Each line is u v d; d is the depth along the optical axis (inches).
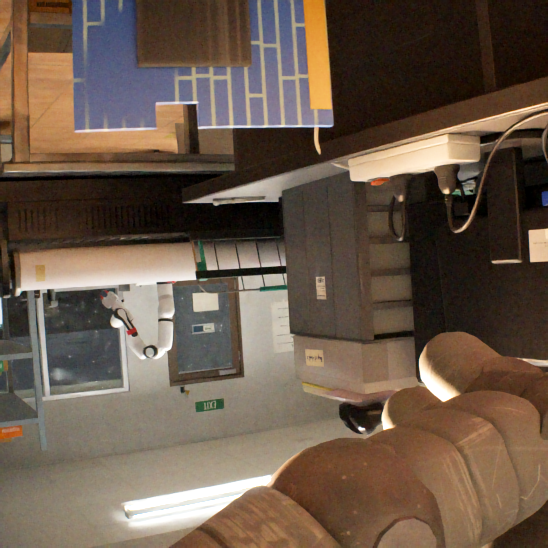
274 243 82.33
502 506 4.22
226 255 79.28
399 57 43.81
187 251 77.63
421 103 42.43
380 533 3.72
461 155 34.90
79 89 3.24
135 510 213.43
